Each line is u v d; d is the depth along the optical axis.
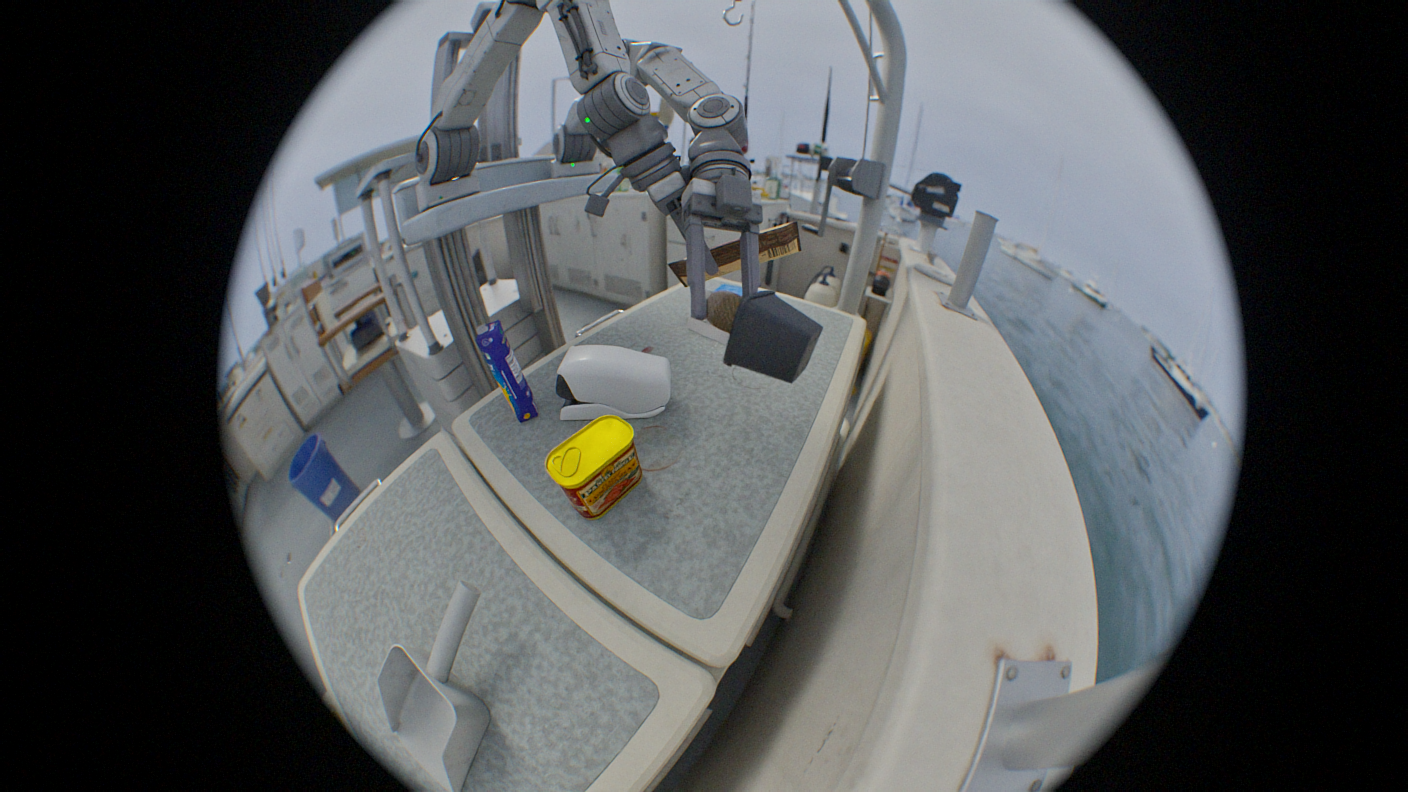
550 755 0.092
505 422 0.400
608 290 2.098
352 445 0.796
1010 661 0.074
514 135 0.452
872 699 0.129
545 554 0.269
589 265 2.046
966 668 0.084
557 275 2.316
